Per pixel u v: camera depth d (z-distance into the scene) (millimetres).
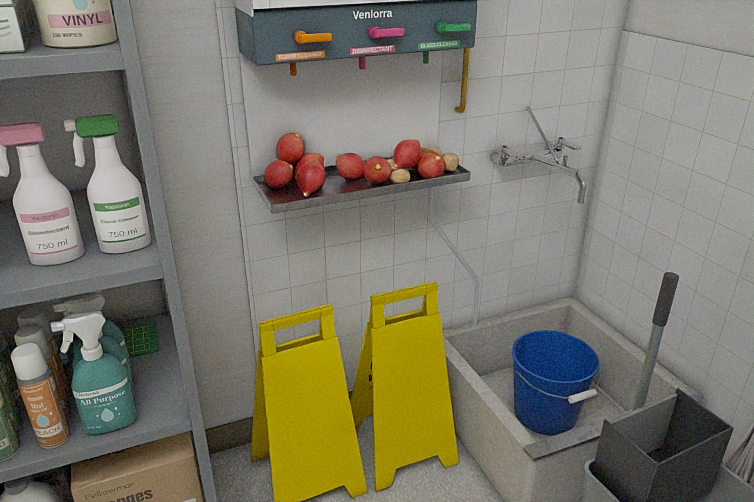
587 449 1684
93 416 1249
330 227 1764
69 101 1371
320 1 1298
